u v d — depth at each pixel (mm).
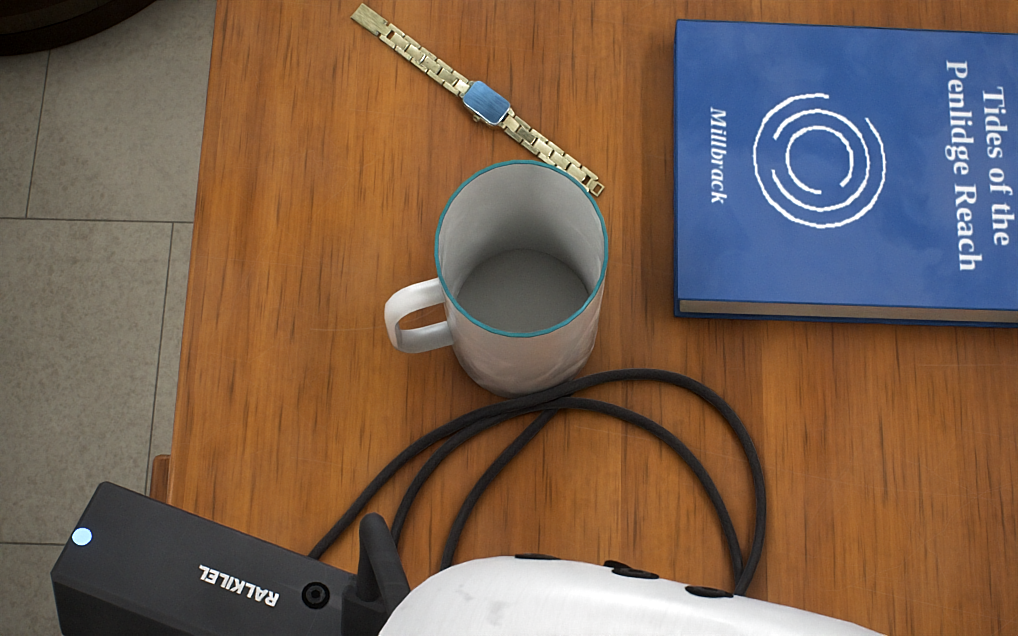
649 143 937
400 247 910
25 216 1720
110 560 428
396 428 875
